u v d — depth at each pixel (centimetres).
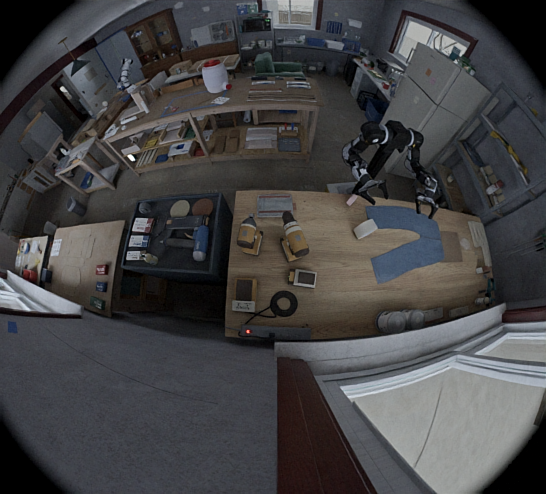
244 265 85.9
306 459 11.8
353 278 82.6
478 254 82.2
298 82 130.6
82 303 81.2
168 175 208.6
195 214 91.8
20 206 198.2
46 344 21.1
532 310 27.5
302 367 47.0
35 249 89.4
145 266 85.2
